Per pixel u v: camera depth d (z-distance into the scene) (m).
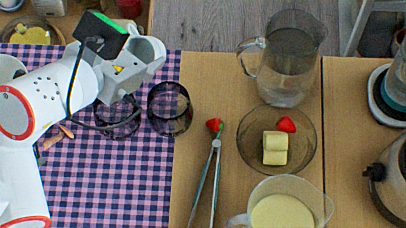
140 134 1.252
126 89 1.049
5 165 0.939
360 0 2.017
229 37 2.196
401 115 1.227
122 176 1.219
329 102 1.271
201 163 1.226
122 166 1.227
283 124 1.198
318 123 1.254
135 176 1.218
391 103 1.219
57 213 1.193
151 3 1.669
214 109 1.270
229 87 1.288
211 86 1.290
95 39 0.944
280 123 1.200
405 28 1.961
